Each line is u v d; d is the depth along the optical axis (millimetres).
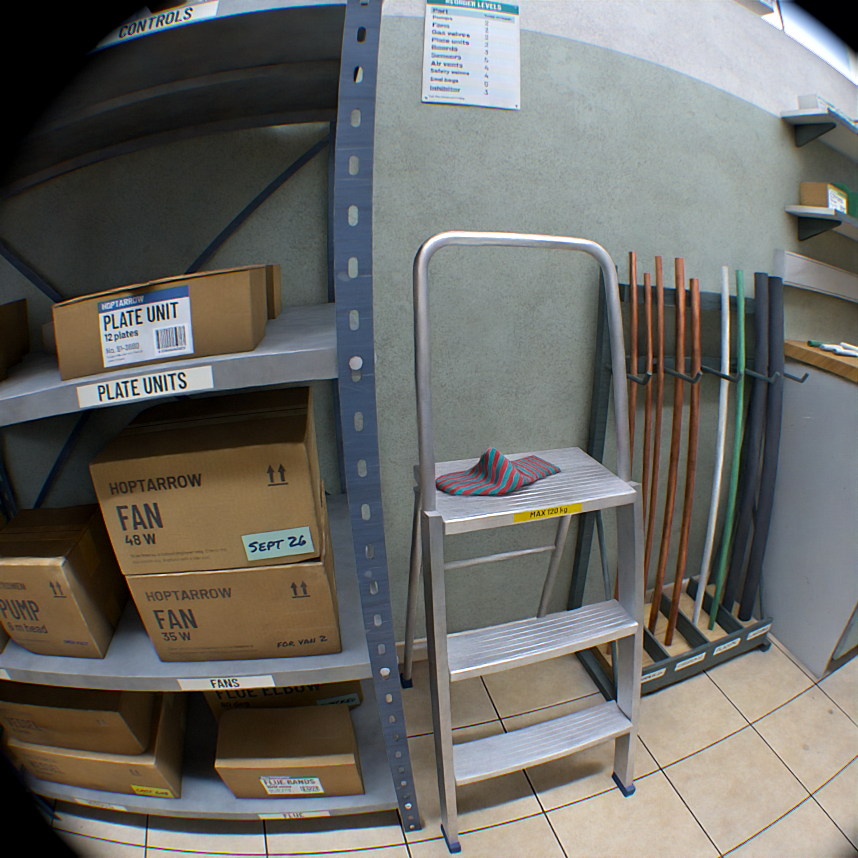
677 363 1082
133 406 884
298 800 748
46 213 652
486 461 776
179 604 541
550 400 1157
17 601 469
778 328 1119
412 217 919
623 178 995
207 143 733
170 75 430
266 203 824
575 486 791
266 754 727
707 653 1189
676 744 1024
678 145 991
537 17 784
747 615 1321
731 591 1320
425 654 1336
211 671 569
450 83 815
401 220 915
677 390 1098
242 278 435
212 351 453
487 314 1040
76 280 741
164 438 524
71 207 674
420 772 987
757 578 1291
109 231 732
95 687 516
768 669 1216
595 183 985
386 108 810
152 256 788
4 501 809
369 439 504
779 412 1173
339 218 415
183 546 518
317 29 409
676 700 1163
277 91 613
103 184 684
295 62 504
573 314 1093
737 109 981
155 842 664
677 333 1064
